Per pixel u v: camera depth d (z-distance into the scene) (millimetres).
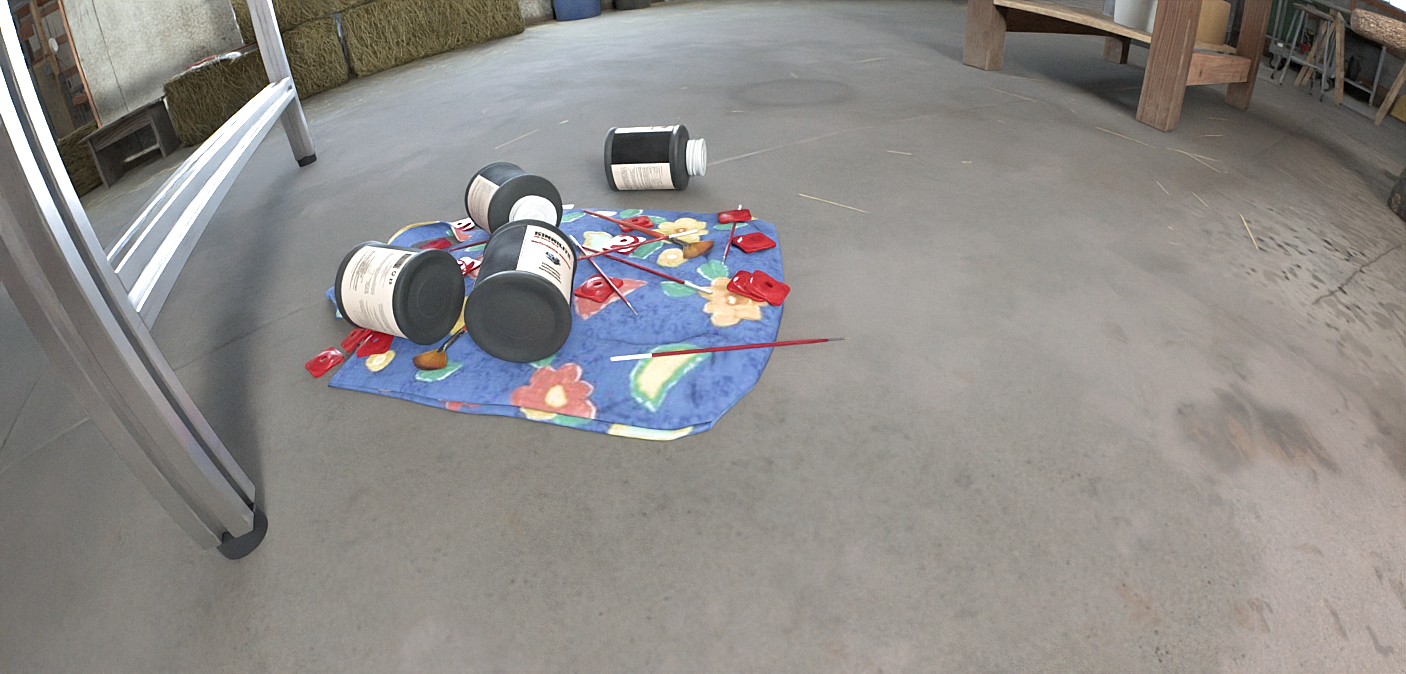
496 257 465
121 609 318
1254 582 282
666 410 443
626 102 1195
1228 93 1453
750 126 993
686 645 312
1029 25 1454
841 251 627
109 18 1657
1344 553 274
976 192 744
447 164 990
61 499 408
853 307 544
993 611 307
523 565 358
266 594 339
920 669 288
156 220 326
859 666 294
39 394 573
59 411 532
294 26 2036
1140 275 572
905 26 2120
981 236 645
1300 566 279
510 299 454
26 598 311
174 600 329
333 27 2125
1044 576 319
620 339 511
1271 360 445
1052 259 601
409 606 336
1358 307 510
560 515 387
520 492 404
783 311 546
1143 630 279
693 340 496
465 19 2452
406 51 2384
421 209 830
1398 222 777
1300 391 407
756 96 1164
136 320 272
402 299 472
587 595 340
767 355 491
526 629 324
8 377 636
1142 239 640
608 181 751
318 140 1391
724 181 796
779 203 730
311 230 839
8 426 519
